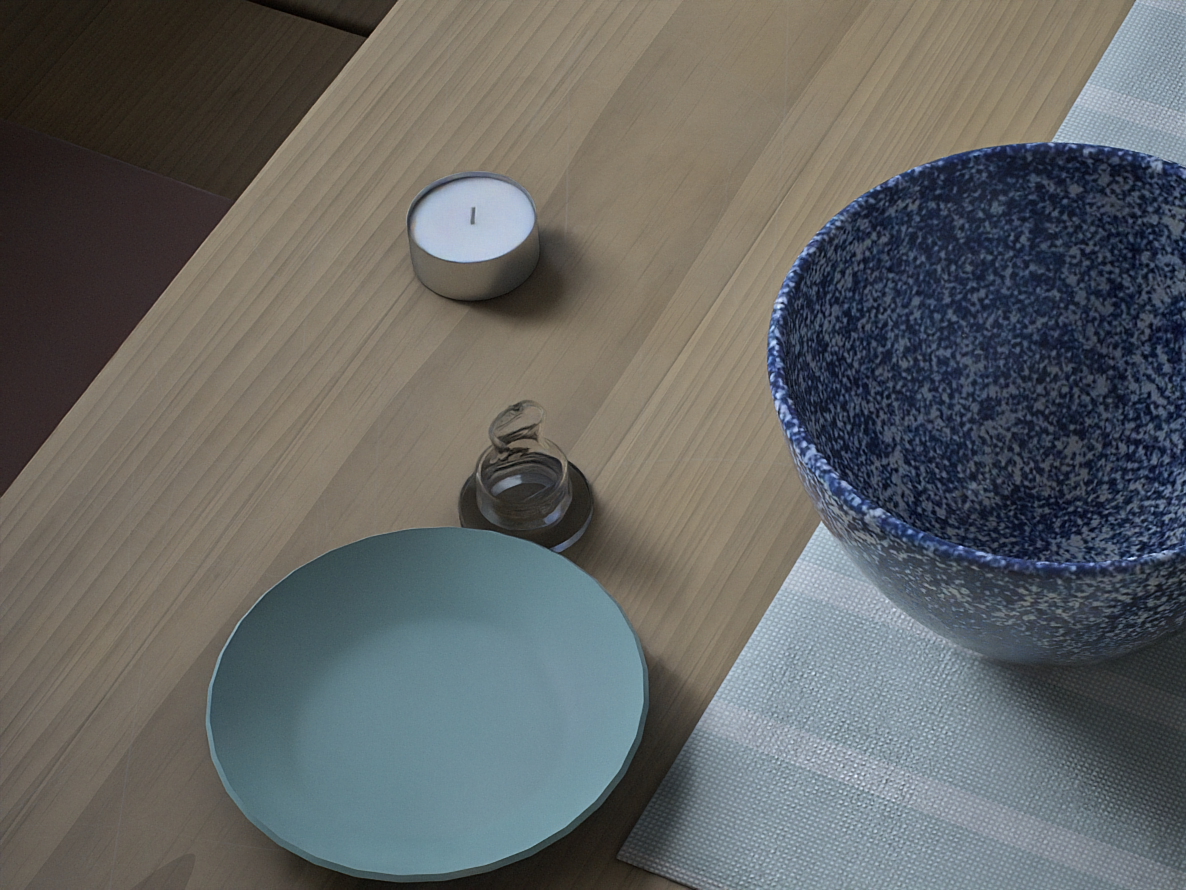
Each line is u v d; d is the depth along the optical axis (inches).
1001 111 42.31
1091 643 34.35
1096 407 37.88
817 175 41.75
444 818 35.76
